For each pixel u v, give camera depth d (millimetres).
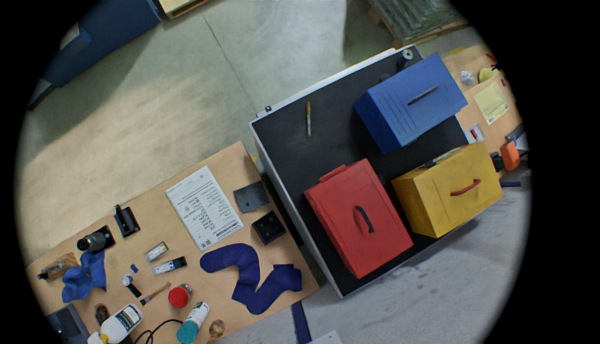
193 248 917
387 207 653
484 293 446
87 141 1831
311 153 772
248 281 878
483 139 861
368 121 741
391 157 771
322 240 766
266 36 1845
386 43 1844
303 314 803
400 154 772
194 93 1837
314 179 770
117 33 1677
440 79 652
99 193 1822
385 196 655
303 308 846
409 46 784
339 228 654
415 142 772
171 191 920
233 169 923
